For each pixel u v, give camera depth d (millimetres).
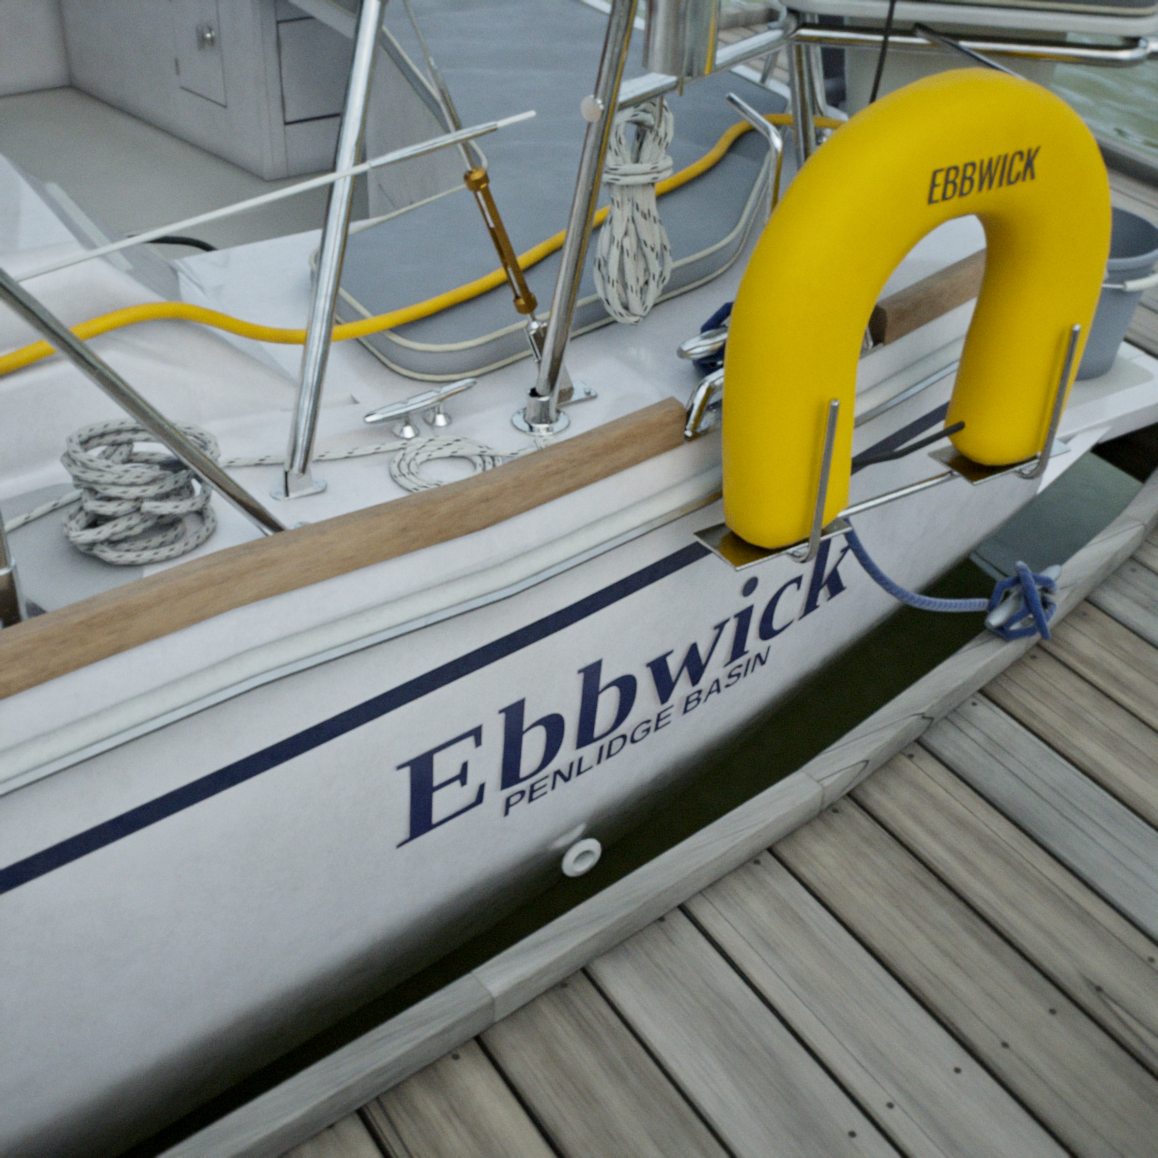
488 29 2666
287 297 1912
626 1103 1573
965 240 2120
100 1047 1546
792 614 2019
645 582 1728
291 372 1757
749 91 2435
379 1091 1563
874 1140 1546
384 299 1801
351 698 1500
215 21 3425
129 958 1489
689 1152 1529
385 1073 1554
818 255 1451
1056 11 1713
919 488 1783
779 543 1634
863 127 1453
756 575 1884
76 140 3701
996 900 1814
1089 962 1741
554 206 2037
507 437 1655
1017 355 1697
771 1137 1546
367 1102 1565
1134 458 3076
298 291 1927
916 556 2252
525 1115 1560
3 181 1617
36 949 1397
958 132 1463
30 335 1484
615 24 1447
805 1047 1651
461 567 1517
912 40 1751
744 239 2077
